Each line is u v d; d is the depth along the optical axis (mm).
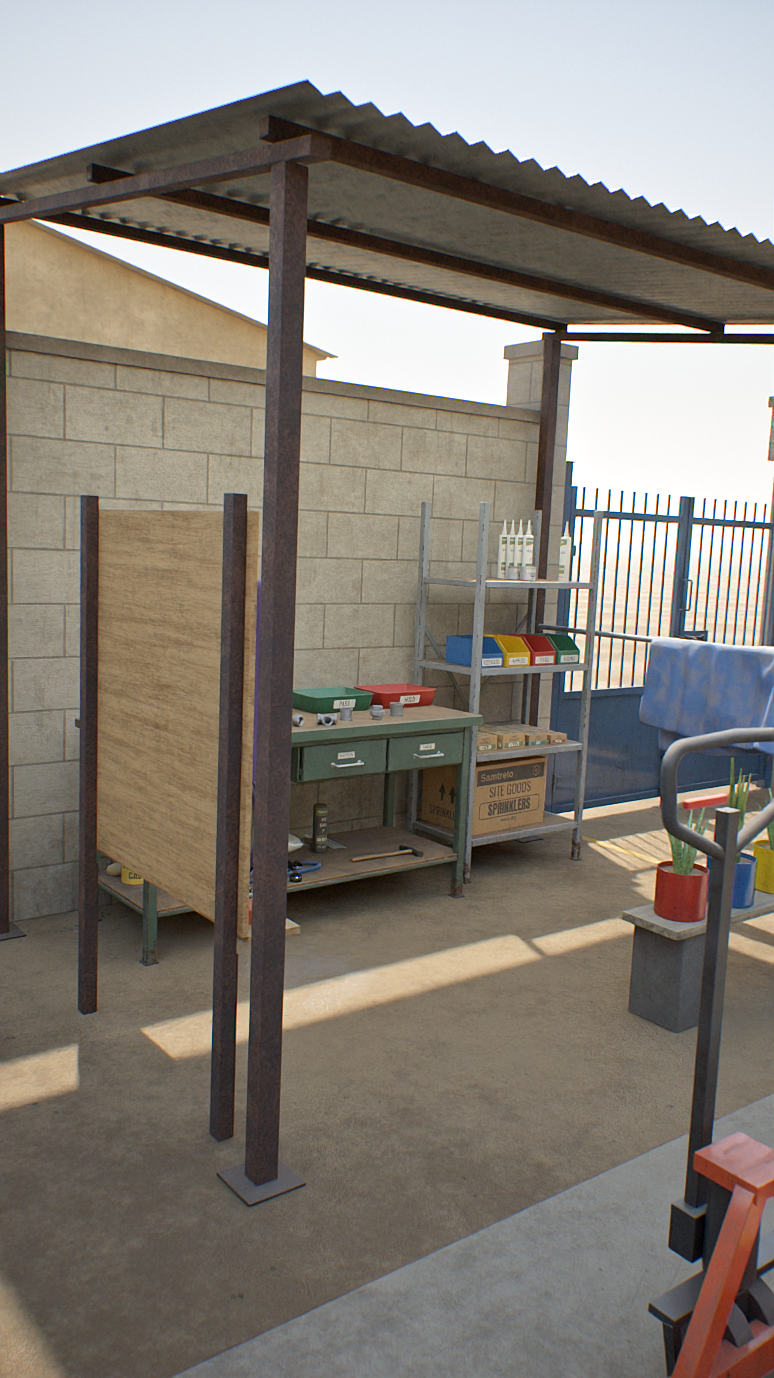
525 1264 2416
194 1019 3548
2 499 3980
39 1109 2967
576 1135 2950
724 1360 1981
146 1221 2509
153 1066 3228
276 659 2476
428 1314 2248
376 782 5374
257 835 2559
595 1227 2557
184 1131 2887
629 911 3688
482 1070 3288
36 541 4200
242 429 4670
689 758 6944
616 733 6481
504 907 4771
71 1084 3106
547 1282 2361
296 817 5110
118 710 3312
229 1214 2546
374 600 5218
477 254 3802
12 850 4305
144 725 3171
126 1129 2886
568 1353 2158
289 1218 2540
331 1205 2596
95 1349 2117
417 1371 2095
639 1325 2245
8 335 4009
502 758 5122
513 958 4187
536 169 2531
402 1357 2128
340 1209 2582
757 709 4711
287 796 2545
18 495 4136
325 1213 2564
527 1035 3536
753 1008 3827
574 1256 2450
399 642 5344
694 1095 2130
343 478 5017
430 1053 3382
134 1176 2679
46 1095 3041
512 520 5385
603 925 4599
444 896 4883
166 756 3067
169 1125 2913
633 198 2755
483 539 4868
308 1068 3254
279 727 2506
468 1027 3575
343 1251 2432
